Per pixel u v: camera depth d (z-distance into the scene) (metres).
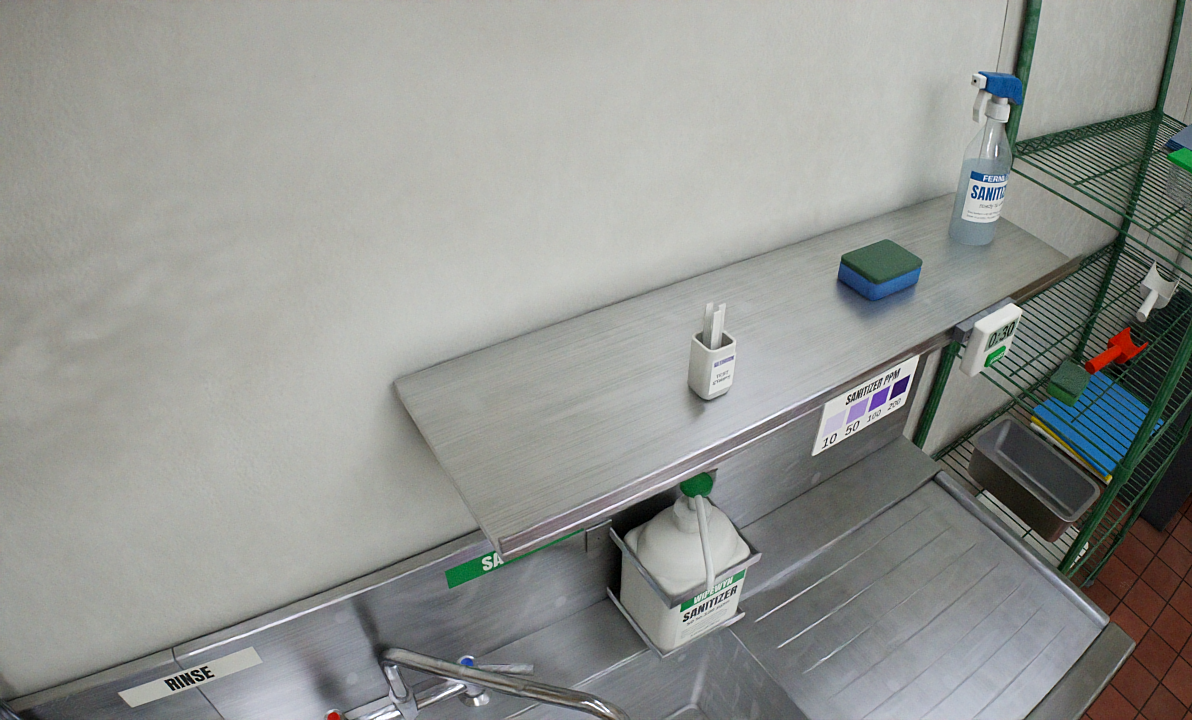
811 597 1.169
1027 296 0.891
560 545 1.022
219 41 0.495
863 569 1.208
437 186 0.671
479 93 0.641
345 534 0.839
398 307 0.719
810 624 1.127
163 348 0.602
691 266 0.900
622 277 0.852
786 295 0.875
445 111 0.634
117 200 0.513
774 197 0.912
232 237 0.589
